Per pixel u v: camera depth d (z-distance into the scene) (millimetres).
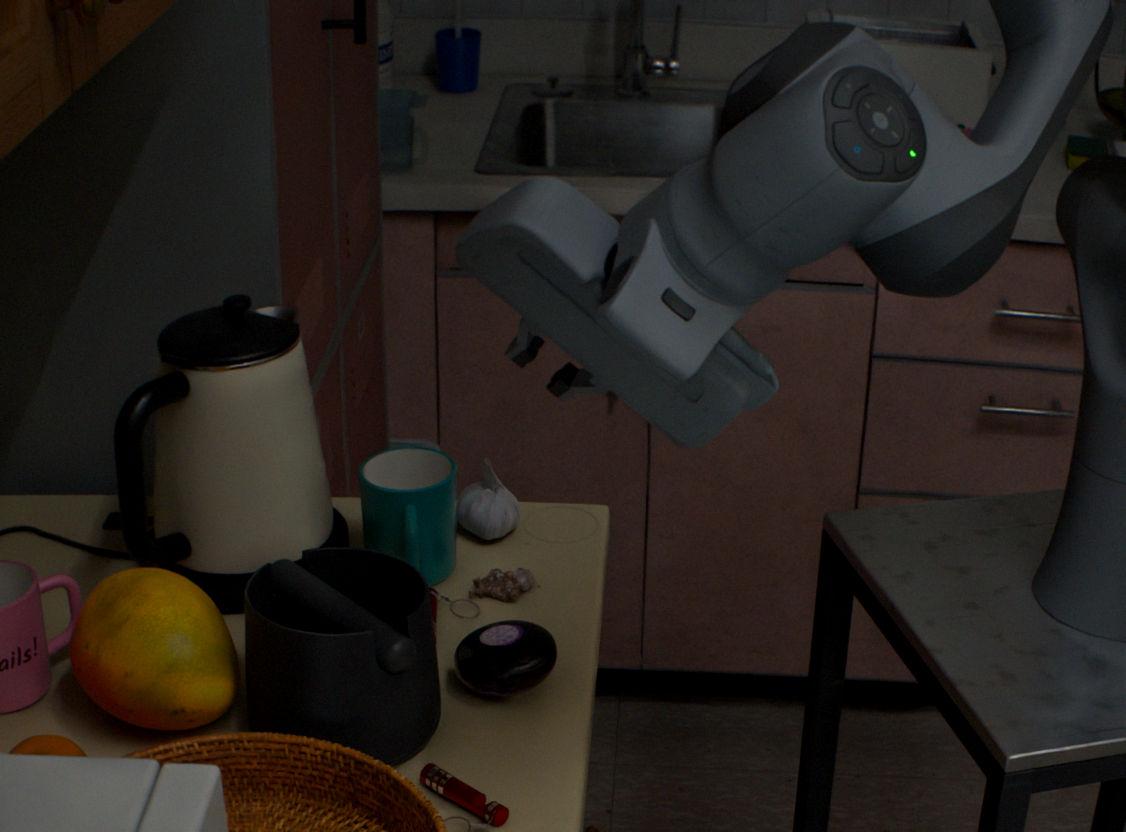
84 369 1619
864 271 2499
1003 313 2465
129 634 1295
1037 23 1043
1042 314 2464
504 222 1026
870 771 2891
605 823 2766
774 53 962
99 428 1657
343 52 1768
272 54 1454
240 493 1450
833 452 2660
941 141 991
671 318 988
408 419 2642
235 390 1404
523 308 1086
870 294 2501
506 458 2680
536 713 1401
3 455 1675
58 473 1687
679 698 3029
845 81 900
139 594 1310
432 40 2824
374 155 2016
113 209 1520
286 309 1491
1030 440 2634
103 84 1446
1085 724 1445
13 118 917
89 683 1320
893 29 2641
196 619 1314
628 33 2813
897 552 1646
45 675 1393
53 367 1617
